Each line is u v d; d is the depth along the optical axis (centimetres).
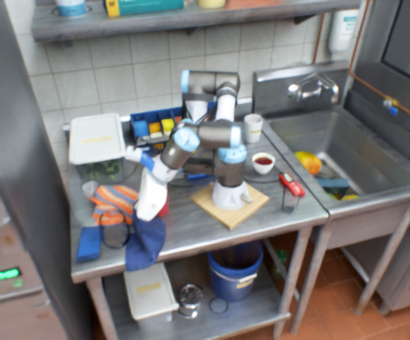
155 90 152.1
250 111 168.3
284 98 166.8
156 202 90.6
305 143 182.6
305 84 165.2
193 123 99.8
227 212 119.8
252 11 115.1
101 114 151.9
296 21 148.6
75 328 128.2
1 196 77.5
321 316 188.1
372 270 182.2
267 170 134.7
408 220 142.4
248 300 169.2
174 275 180.4
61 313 114.0
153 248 104.6
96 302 118.7
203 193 127.2
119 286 175.9
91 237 111.1
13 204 84.1
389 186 149.4
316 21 153.4
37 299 99.3
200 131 95.8
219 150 112.3
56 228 127.8
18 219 87.0
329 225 128.9
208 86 107.6
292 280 146.0
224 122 97.0
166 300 154.7
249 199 117.0
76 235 115.0
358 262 192.4
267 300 169.1
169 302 154.0
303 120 172.9
